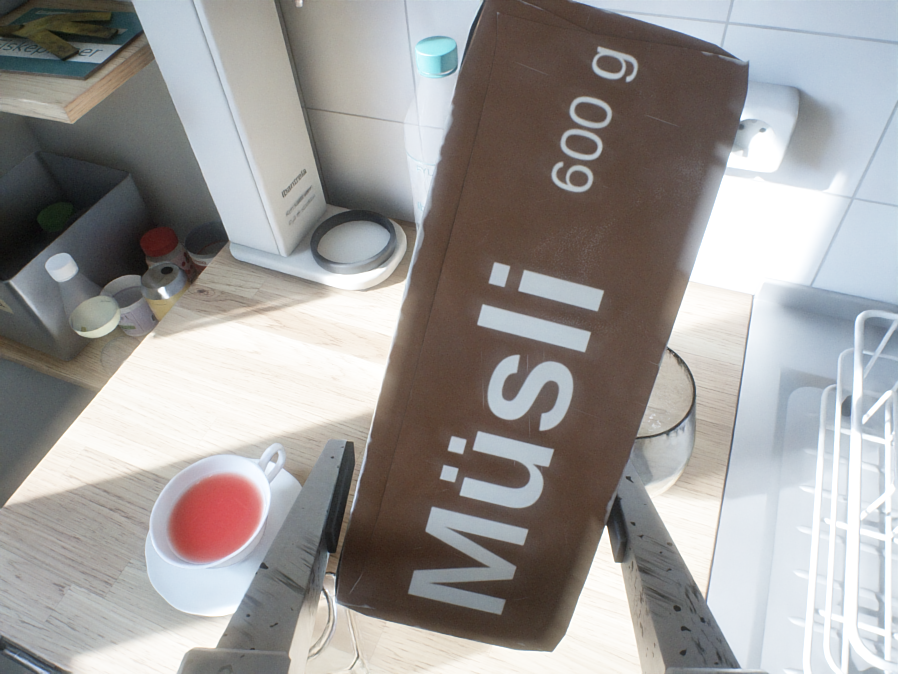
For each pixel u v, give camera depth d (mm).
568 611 162
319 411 696
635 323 147
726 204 680
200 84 662
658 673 125
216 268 852
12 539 627
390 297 794
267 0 661
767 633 528
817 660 512
